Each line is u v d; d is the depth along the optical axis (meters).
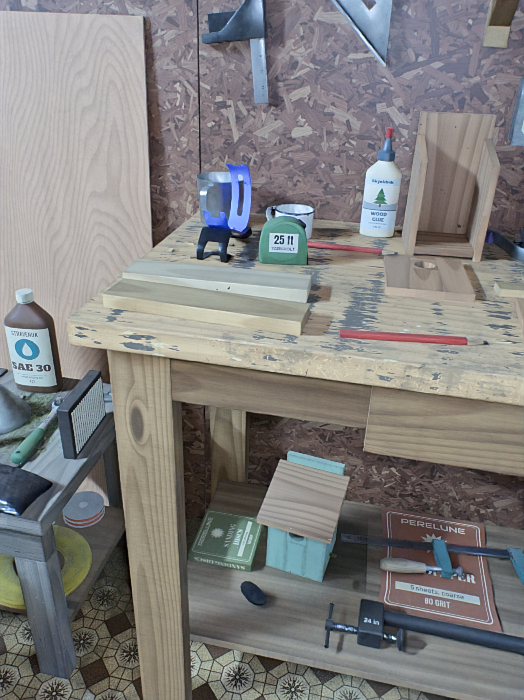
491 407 0.678
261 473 1.496
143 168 1.170
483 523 1.422
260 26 1.009
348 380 0.678
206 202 1.032
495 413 0.680
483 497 1.388
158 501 0.887
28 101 1.161
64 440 1.085
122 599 1.377
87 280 1.302
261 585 1.182
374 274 0.897
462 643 1.084
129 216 1.219
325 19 1.005
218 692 1.190
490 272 0.922
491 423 0.687
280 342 0.686
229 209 1.070
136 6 1.058
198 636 1.080
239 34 1.021
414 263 0.916
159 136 1.156
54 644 1.155
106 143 1.164
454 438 0.707
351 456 1.413
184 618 1.021
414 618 1.089
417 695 1.199
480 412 0.683
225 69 1.075
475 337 0.715
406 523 1.342
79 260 1.285
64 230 1.263
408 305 0.795
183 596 0.994
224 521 1.303
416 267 0.896
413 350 0.679
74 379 1.359
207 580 1.188
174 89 1.109
